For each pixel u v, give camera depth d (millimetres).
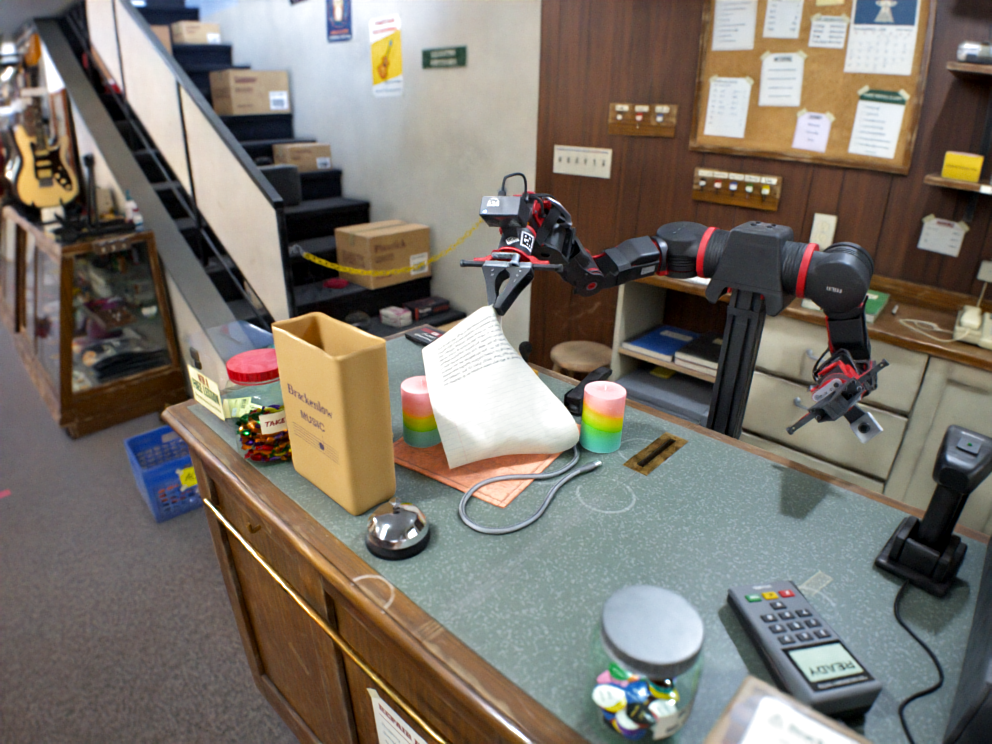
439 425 878
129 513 2190
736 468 911
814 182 1908
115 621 1706
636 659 453
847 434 1728
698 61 2026
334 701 982
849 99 1740
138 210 2677
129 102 3011
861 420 871
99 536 2059
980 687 436
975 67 1297
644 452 948
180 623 1719
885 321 1634
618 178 2422
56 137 3121
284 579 917
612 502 830
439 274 3401
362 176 3627
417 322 3168
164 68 2557
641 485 868
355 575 697
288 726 1330
